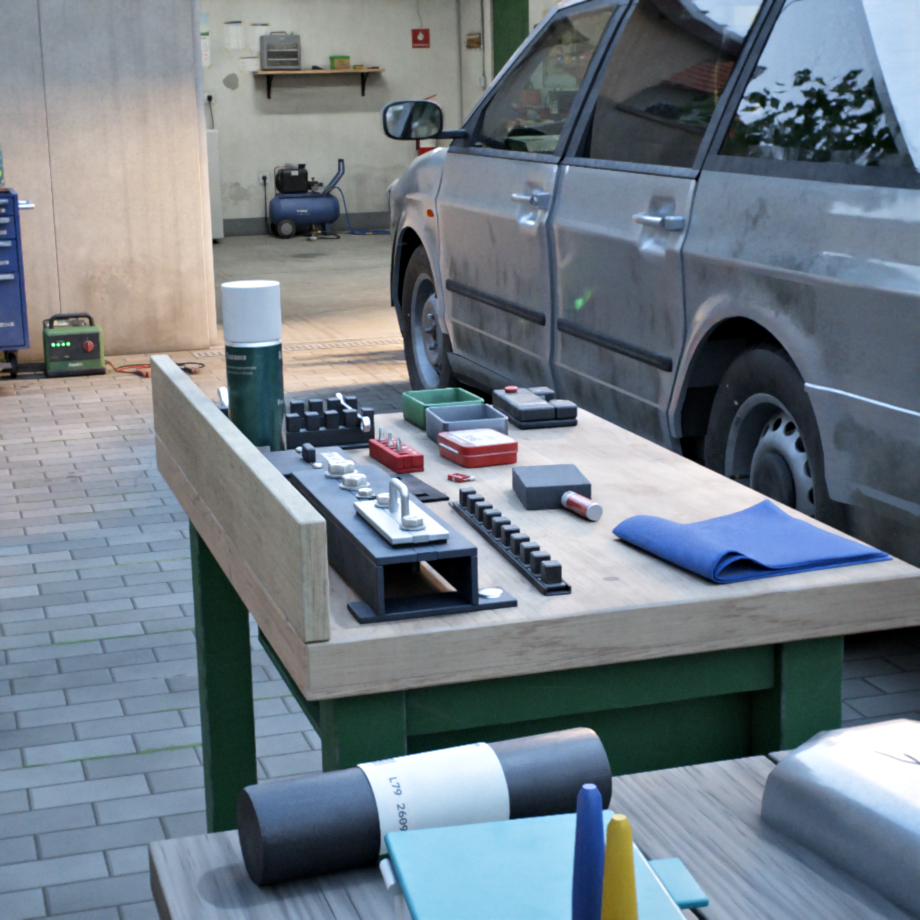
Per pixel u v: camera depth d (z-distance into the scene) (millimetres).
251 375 1536
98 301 7823
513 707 1221
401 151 14205
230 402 1553
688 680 1257
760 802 957
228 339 1538
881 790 865
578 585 1233
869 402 3183
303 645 1124
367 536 1203
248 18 13651
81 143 7670
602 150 4642
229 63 13676
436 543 1179
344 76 13954
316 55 13858
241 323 1527
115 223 7778
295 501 1158
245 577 1326
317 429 1705
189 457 1575
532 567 1249
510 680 1217
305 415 1706
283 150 13929
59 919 2537
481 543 1352
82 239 7750
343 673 1132
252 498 1264
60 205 7695
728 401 3800
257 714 3343
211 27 13584
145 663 3656
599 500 1479
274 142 13896
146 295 7879
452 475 1563
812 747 925
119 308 7856
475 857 739
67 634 3865
